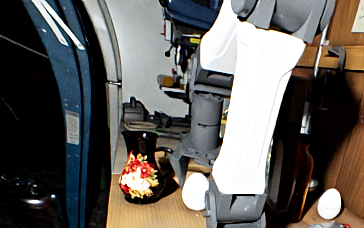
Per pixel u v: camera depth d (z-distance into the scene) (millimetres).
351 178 839
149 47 1486
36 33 4013
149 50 1493
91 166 2123
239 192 359
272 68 270
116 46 1429
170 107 1719
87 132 1631
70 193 1723
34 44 4035
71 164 1658
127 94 1547
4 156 2780
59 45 1455
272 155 556
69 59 1478
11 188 2244
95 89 1868
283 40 255
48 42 1444
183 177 578
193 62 421
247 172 343
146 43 1470
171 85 1344
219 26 351
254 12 229
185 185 585
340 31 832
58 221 1583
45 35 1437
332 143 907
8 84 4104
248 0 219
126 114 1298
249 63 262
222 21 340
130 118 1319
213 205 367
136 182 549
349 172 845
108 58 1423
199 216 593
